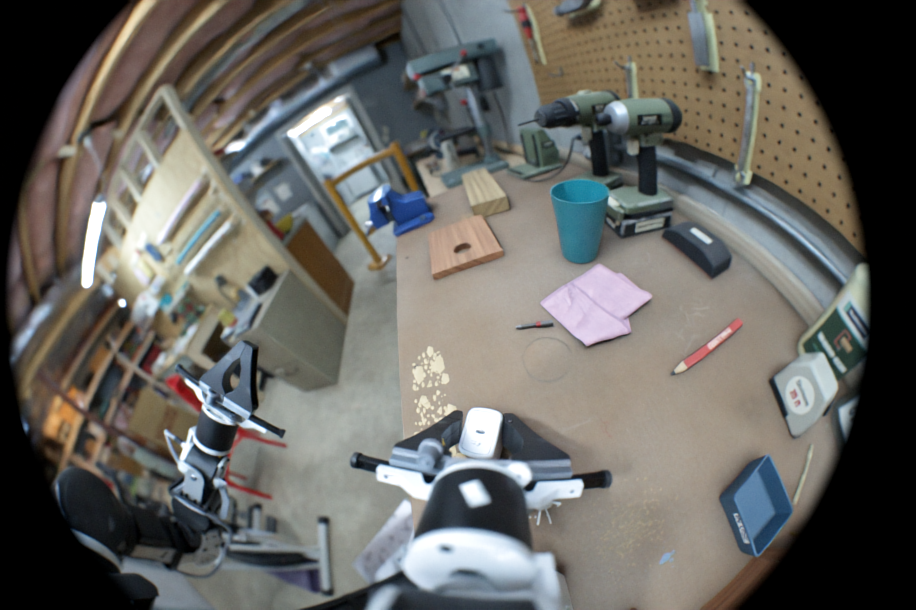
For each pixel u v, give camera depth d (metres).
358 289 2.310
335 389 1.516
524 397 0.237
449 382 0.287
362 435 1.198
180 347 1.103
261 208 3.090
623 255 0.305
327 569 0.617
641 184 0.278
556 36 0.302
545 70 0.436
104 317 1.598
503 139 1.076
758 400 0.087
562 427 0.198
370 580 0.347
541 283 0.337
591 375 0.220
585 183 0.285
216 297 1.498
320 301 1.722
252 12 0.417
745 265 0.172
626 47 0.181
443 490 0.091
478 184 0.603
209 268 1.307
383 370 1.483
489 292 0.367
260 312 1.159
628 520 0.107
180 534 0.104
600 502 0.132
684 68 0.116
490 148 0.868
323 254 1.993
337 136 4.825
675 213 0.307
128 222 0.802
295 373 1.336
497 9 0.388
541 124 0.279
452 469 0.106
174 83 0.475
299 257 1.623
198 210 0.956
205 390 0.189
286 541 0.774
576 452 0.175
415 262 0.511
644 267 0.273
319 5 0.673
